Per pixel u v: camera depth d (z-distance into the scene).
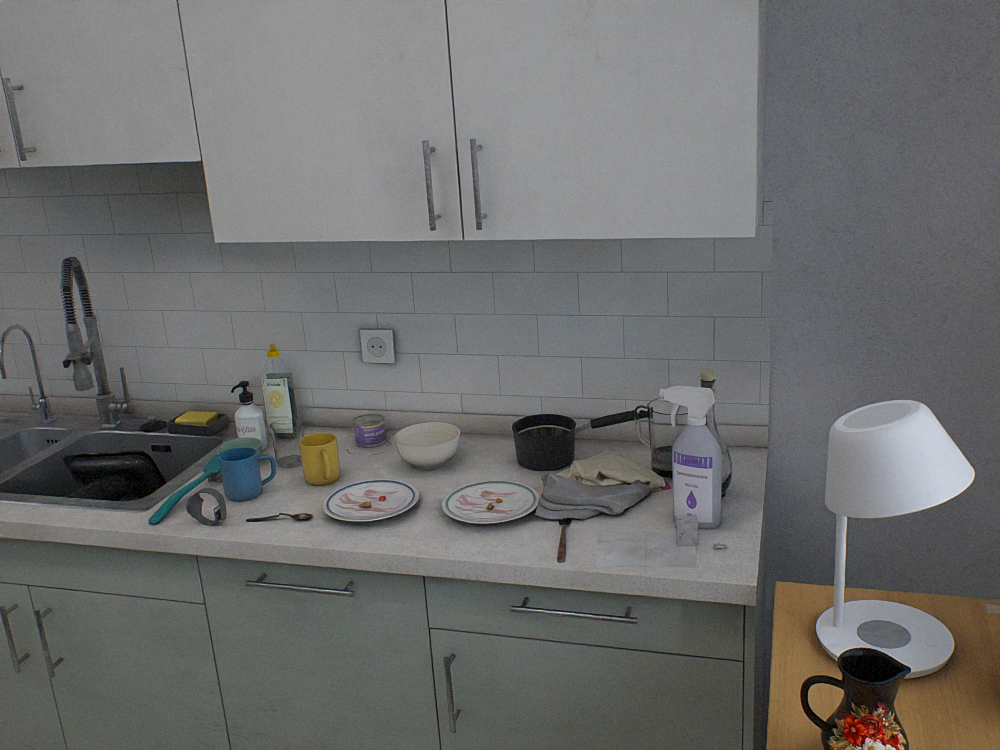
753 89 1.695
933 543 2.205
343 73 1.888
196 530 2.013
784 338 2.154
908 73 1.927
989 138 1.923
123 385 2.589
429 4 1.802
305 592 2.000
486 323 2.329
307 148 1.956
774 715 1.325
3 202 2.601
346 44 1.868
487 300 2.310
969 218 1.977
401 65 1.852
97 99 2.052
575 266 2.225
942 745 1.249
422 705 2.007
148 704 2.223
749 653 1.765
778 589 1.622
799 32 1.957
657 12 1.699
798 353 2.156
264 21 1.899
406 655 1.979
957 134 1.936
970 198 1.965
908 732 1.276
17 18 2.045
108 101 2.046
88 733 2.307
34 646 2.266
